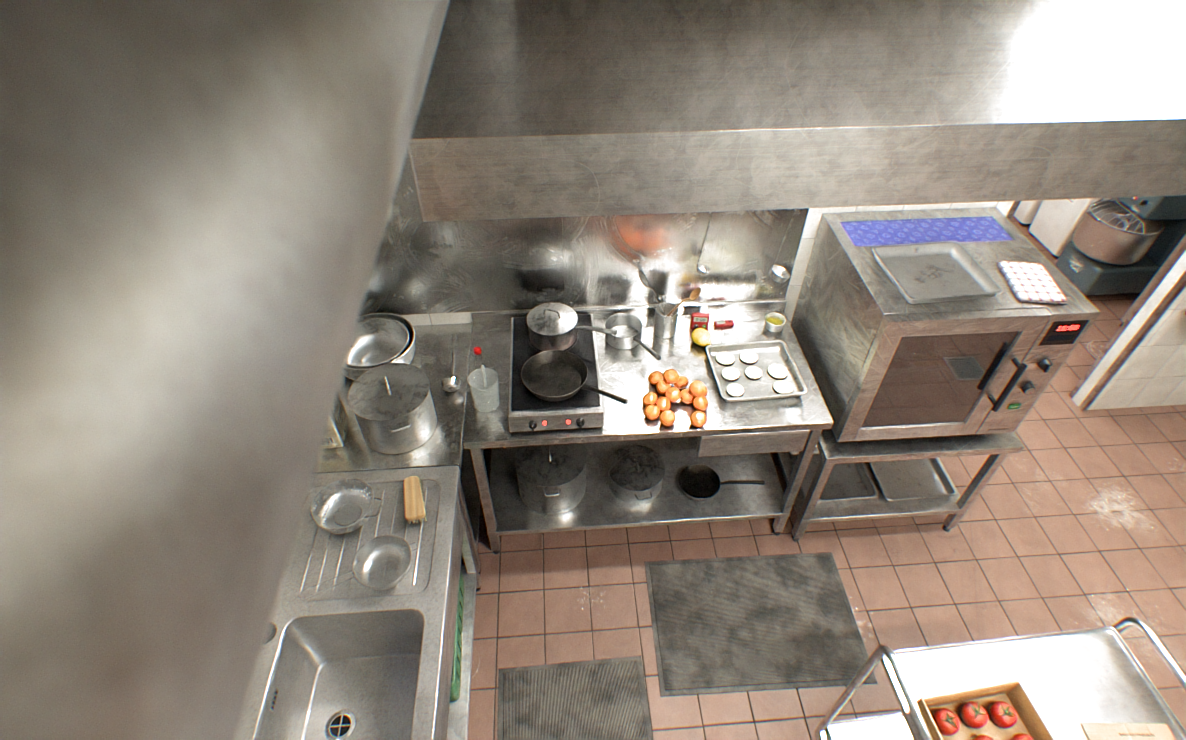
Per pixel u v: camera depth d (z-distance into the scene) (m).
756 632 2.815
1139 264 4.344
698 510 3.031
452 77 1.362
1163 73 1.457
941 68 1.426
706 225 2.678
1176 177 1.567
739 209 1.535
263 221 0.158
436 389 2.646
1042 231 4.928
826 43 1.412
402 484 2.320
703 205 1.520
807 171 1.479
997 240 2.529
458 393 2.631
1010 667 1.909
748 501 3.068
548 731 2.529
